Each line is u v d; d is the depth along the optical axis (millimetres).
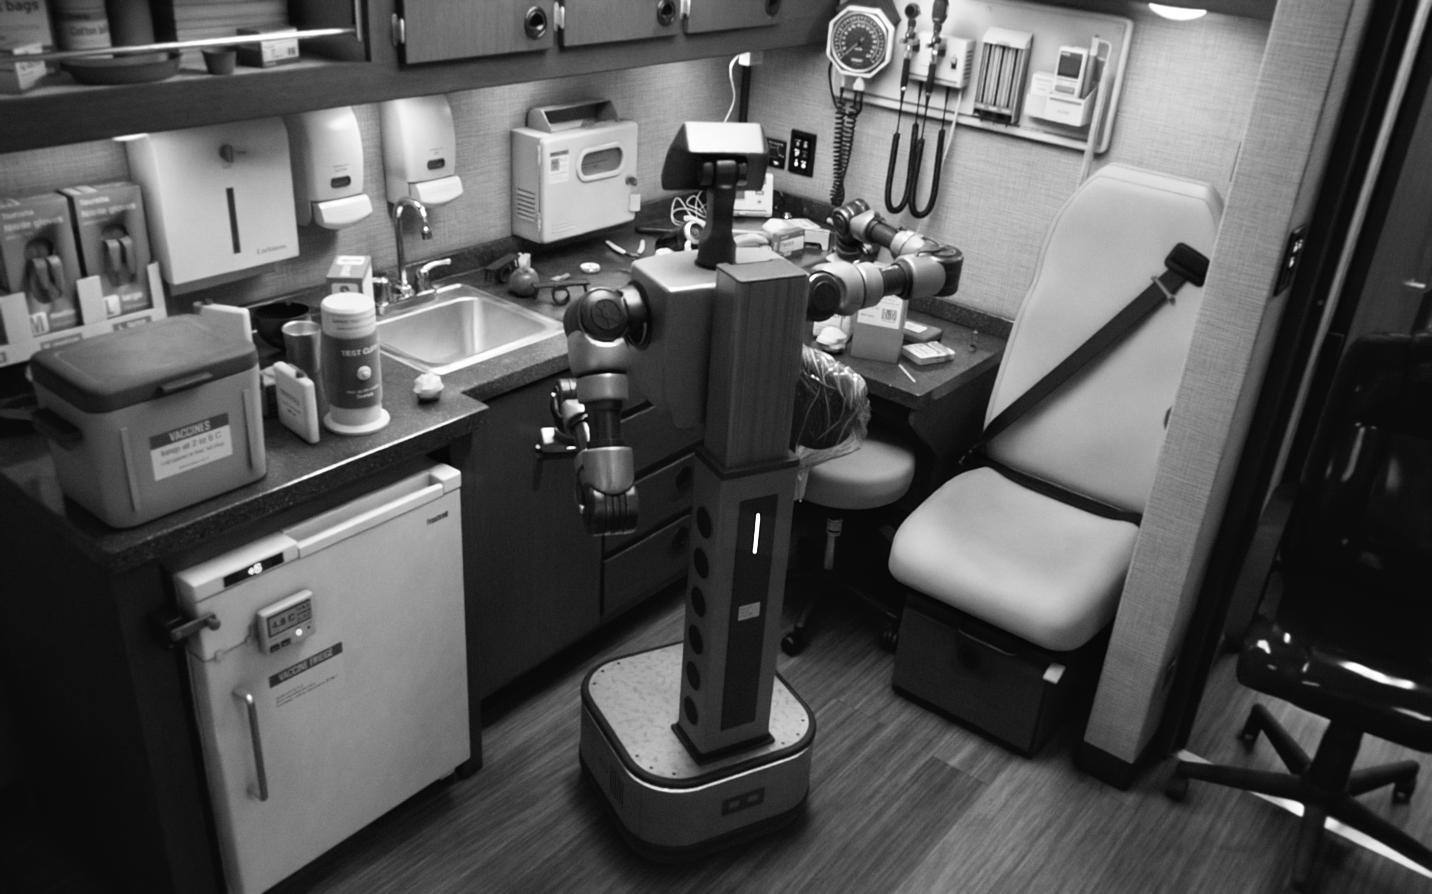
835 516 3124
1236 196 2228
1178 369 2849
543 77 2547
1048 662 2768
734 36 3004
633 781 2400
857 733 2932
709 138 2066
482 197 2940
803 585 3496
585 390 2088
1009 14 3023
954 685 2937
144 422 1779
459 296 2804
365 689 2269
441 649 2404
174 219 2212
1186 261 2796
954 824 2680
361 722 2291
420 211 2570
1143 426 2928
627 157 3127
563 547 2801
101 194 2130
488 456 2494
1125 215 2867
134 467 1793
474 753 2681
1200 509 2471
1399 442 2620
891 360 3106
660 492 3044
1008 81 3052
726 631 2294
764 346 2058
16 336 2083
